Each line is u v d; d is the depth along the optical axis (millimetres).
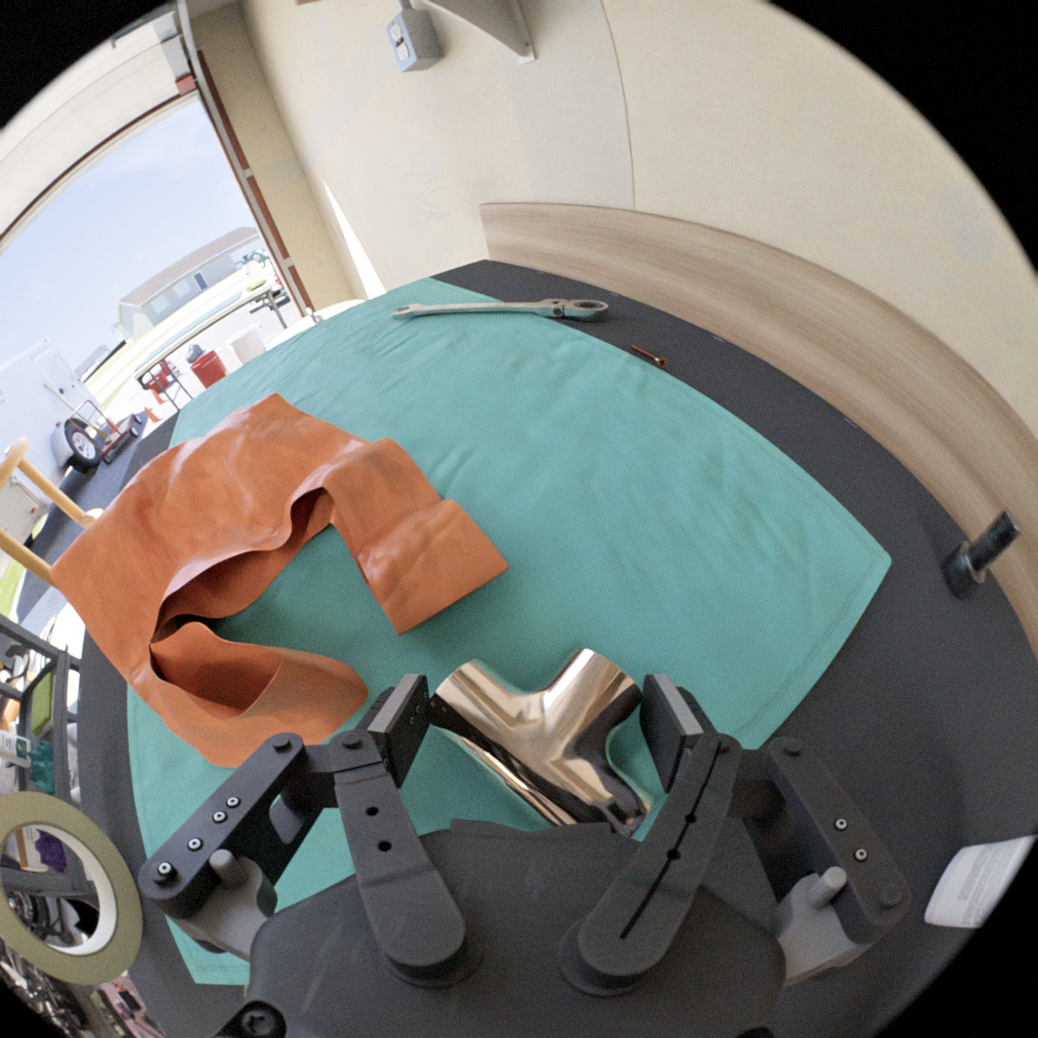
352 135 557
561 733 100
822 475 160
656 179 208
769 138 89
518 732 103
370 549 173
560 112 208
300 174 1112
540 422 223
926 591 104
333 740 85
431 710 116
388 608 148
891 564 120
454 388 265
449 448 226
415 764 131
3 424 1595
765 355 235
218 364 2612
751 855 83
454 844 55
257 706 104
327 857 113
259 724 131
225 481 236
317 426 257
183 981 66
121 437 2837
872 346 135
